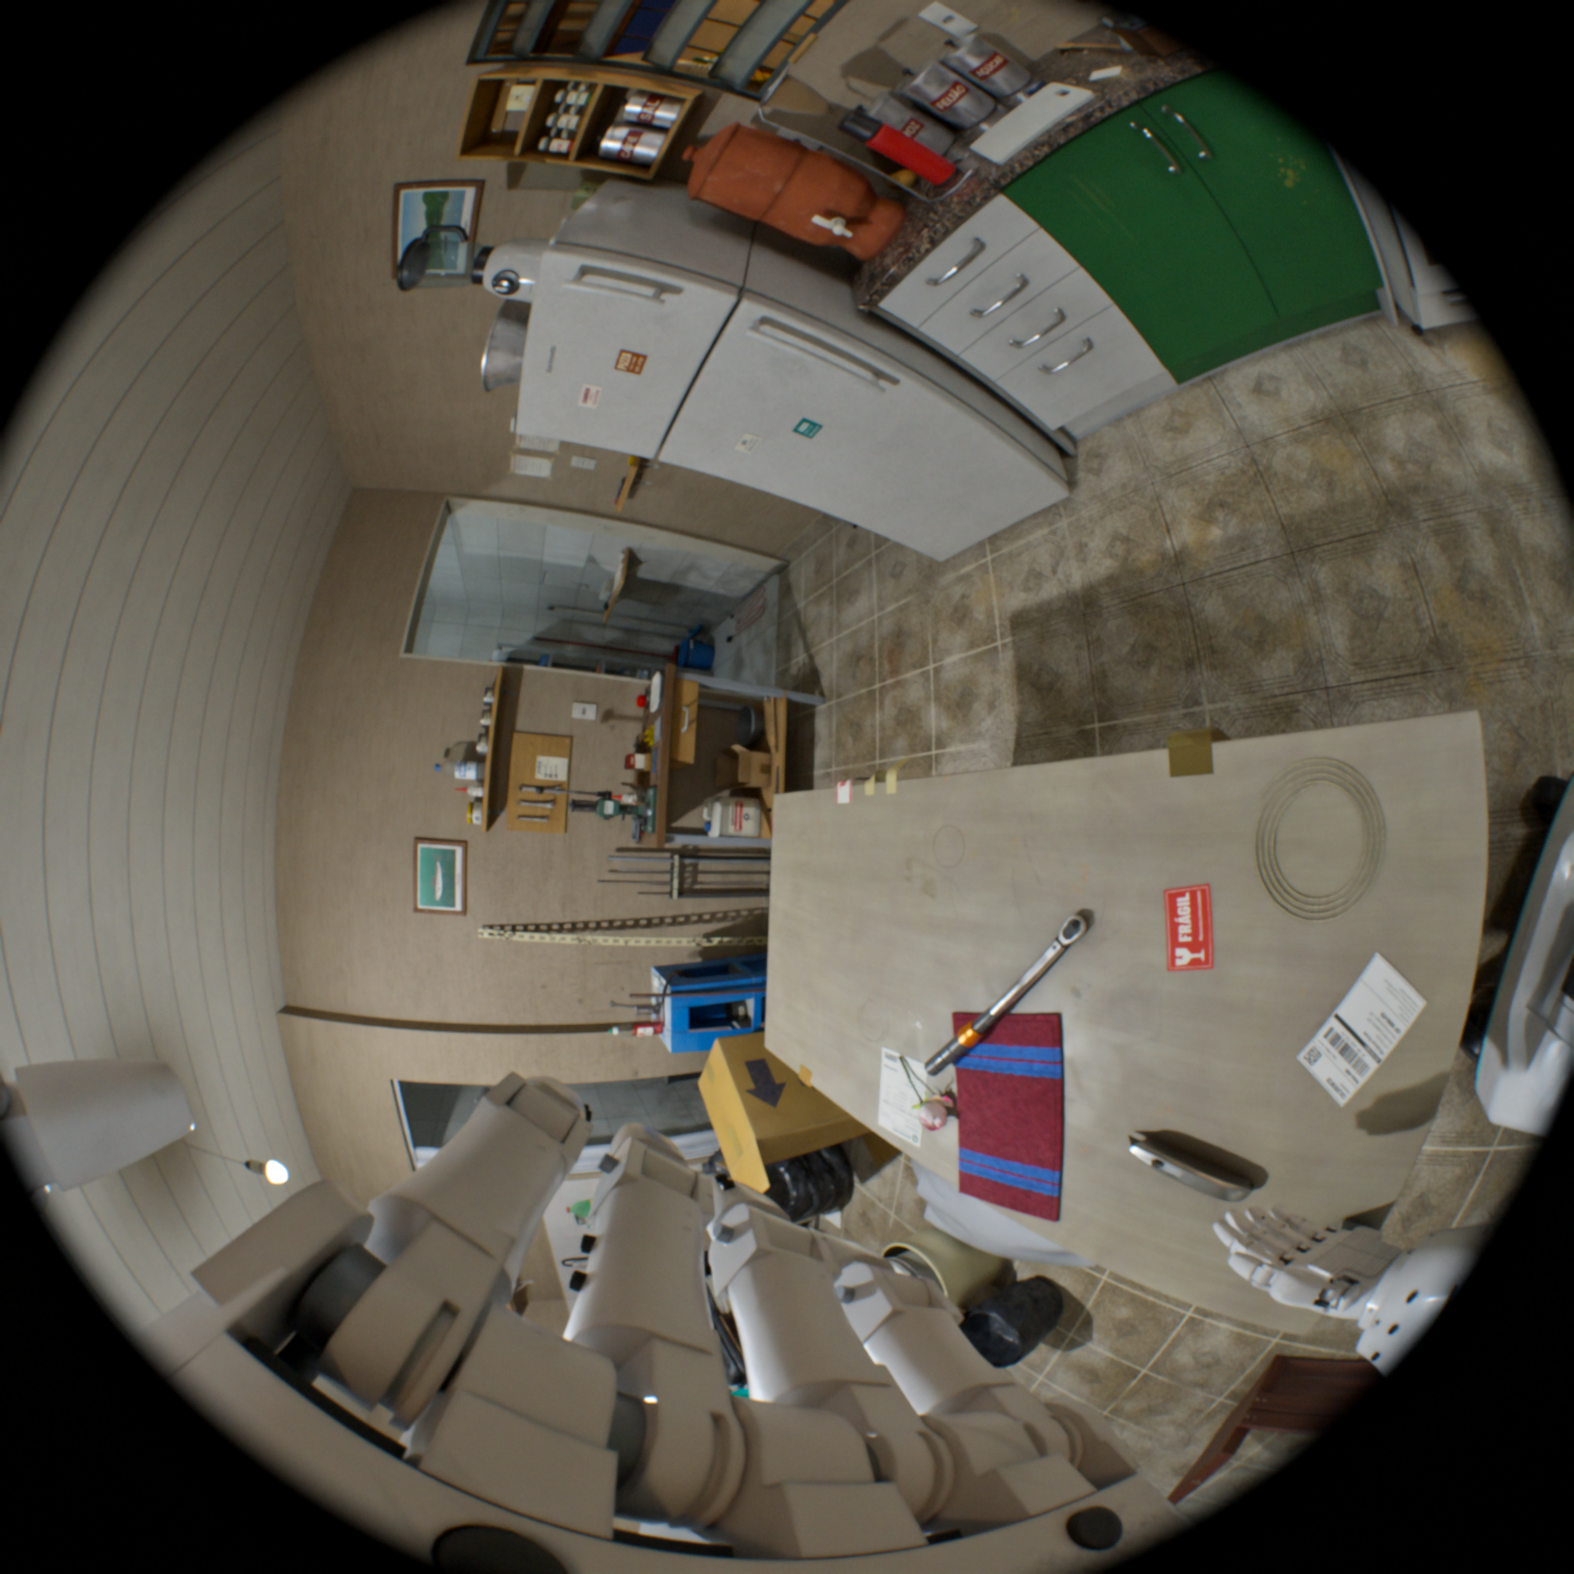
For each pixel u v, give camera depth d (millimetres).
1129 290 510
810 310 737
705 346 788
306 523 1353
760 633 3223
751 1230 50
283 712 1539
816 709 2520
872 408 967
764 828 2413
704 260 626
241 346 415
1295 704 659
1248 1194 189
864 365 829
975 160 352
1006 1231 920
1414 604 334
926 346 913
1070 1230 352
